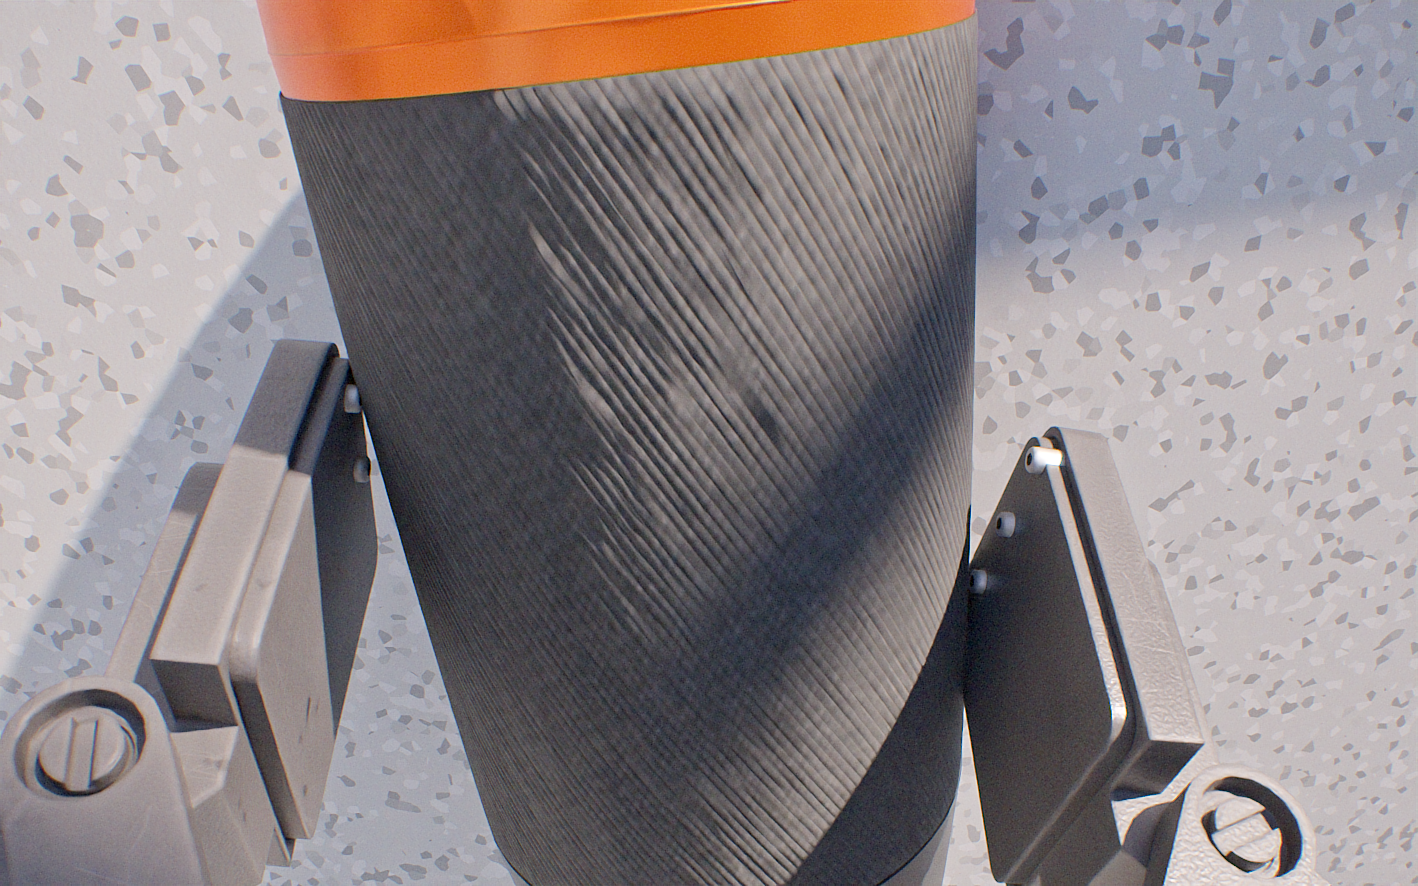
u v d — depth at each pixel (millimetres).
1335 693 189
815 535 93
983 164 132
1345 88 128
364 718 175
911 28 76
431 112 71
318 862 194
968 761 191
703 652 97
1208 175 134
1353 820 210
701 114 71
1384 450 160
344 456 101
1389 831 213
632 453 85
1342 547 170
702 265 77
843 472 91
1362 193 136
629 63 68
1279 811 89
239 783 83
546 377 82
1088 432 110
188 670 76
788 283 80
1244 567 171
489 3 66
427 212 76
